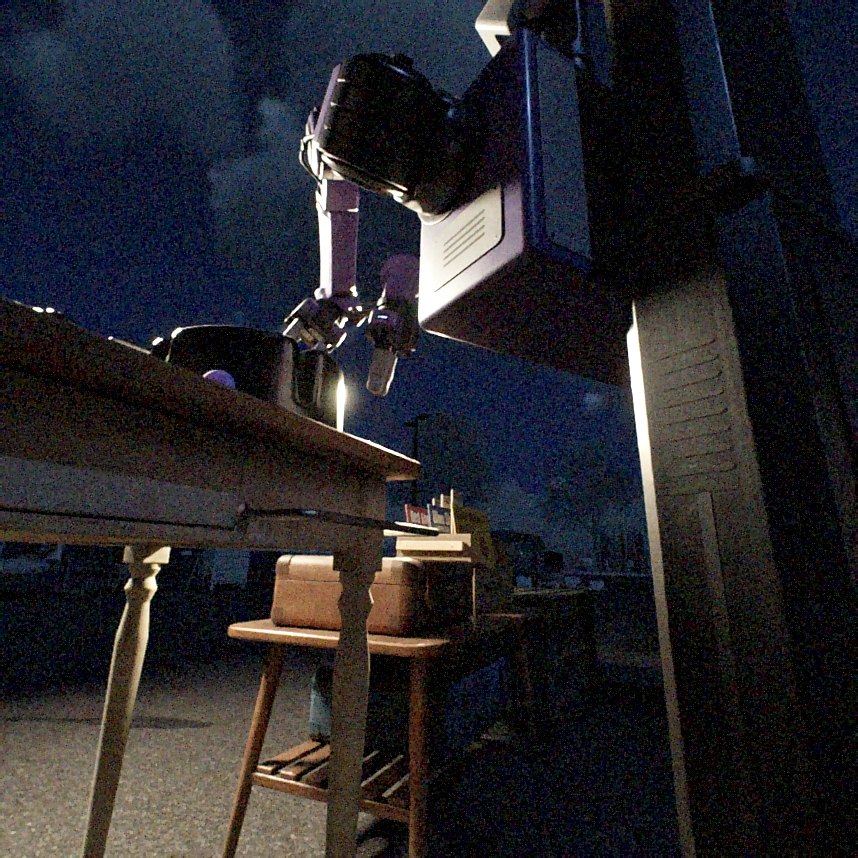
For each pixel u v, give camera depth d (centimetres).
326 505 69.1
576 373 62.1
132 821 116.9
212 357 62.3
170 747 162.4
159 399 44.4
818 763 22.8
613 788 141.1
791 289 29.3
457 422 4332.4
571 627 212.4
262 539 57.8
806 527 25.6
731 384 28.9
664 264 34.1
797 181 39.3
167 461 47.7
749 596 26.2
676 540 30.0
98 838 82.9
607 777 148.3
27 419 37.6
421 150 46.5
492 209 43.3
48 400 39.1
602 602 859.8
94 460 41.7
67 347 35.7
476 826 118.8
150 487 45.9
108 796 84.7
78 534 40.2
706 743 26.7
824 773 22.6
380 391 84.5
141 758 153.1
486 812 125.6
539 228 39.3
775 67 43.7
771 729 24.3
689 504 29.7
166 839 109.9
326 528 68.6
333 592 105.6
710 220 31.8
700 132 35.6
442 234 50.2
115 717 87.4
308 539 65.0
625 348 54.6
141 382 40.7
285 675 265.8
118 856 103.3
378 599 101.5
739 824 24.8
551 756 163.4
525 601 190.8
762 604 25.6
